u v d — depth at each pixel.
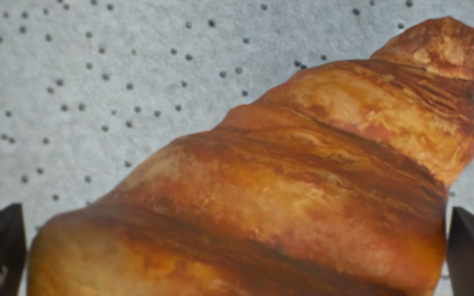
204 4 0.207
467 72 0.126
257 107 0.124
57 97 0.209
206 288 0.102
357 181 0.114
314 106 0.122
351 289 0.110
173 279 0.103
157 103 0.210
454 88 0.124
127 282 0.104
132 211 0.114
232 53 0.209
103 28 0.207
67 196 0.212
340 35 0.209
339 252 0.110
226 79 0.210
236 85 0.210
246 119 0.124
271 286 0.103
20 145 0.210
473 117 0.126
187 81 0.209
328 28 0.209
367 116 0.118
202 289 0.102
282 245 0.109
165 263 0.104
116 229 0.109
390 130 0.119
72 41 0.208
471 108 0.125
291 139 0.118
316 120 0.121
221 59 0.209
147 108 0.210
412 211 0.116
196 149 0.119
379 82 0.121
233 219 0.110
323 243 0.110
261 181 0.112
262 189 0.112
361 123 0.118
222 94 0.210
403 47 0.127
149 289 0.103
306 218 0.110
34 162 0.211
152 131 0.211
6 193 0.212
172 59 0.209
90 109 0.210
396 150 0.119
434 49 0.124
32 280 0.114
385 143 0.119
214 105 0.210
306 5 0.208
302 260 0.109
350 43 0.209
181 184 0.114
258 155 0.115
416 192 0.119
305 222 0.110
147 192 0.116
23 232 0.121
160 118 0.210
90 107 0.210
